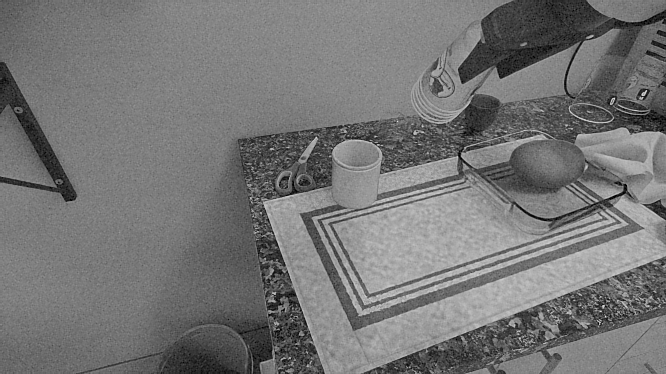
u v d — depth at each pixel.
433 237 0.648
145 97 0.771
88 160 0.819
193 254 1.066
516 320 0.536
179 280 1.113
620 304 0.559
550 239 0.649
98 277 1.024
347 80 0.869
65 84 0.718
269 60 0.793
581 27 0.317
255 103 0.843
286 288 0.571
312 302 0.549
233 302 1.242
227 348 1.270
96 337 1.165
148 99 0.775
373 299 0.554
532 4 0.321
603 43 1.006
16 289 0.975
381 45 0.840
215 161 0.904
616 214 0.698
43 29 0.657
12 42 0.657
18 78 0.692
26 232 0.884
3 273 0.935
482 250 0.628
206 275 1.131
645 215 0.697
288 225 0.665
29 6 0.634
